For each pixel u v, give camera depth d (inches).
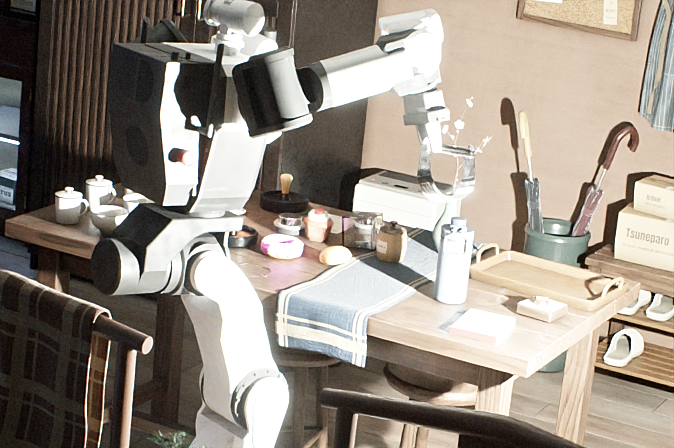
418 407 115.12
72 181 243.71
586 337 174.52
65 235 169.58
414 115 149.00
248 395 150.11
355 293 162.39
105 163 240.52
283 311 160.05
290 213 178.81
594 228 237.21
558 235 236.31
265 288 161.07
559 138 236.30
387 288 164.76
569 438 177.97
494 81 238.41
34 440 129.50
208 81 136.64
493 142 240.64
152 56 135.32
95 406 128.62
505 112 238.81
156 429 186.96
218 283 144.06
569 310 164.62
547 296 166.53
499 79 238.03
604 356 226.37
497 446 113.64
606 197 235.40
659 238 220.64
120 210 172.73
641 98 229.92
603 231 236.75
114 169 240.13
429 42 138.13
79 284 247.56
